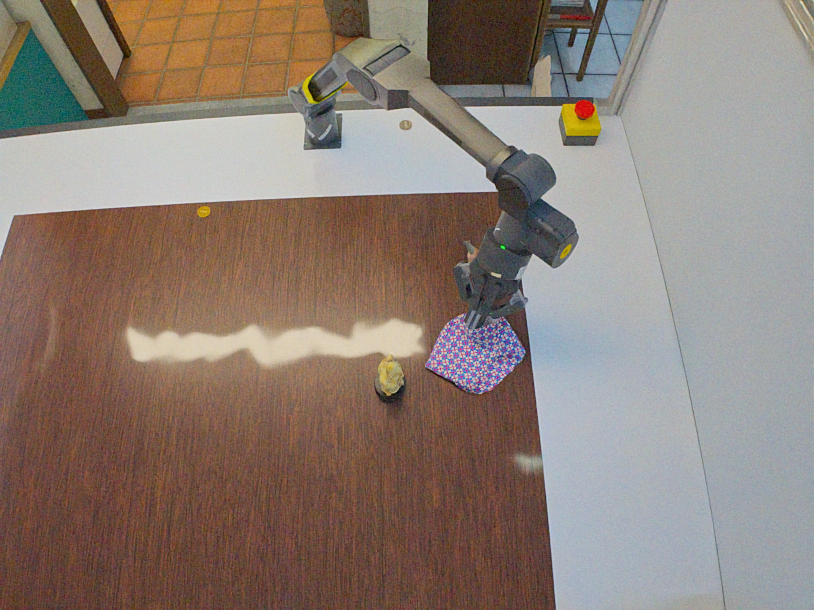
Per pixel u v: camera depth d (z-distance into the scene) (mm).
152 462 894
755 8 668
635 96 1101
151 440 909
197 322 999
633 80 1091
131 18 2702
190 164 1152
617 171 1124
